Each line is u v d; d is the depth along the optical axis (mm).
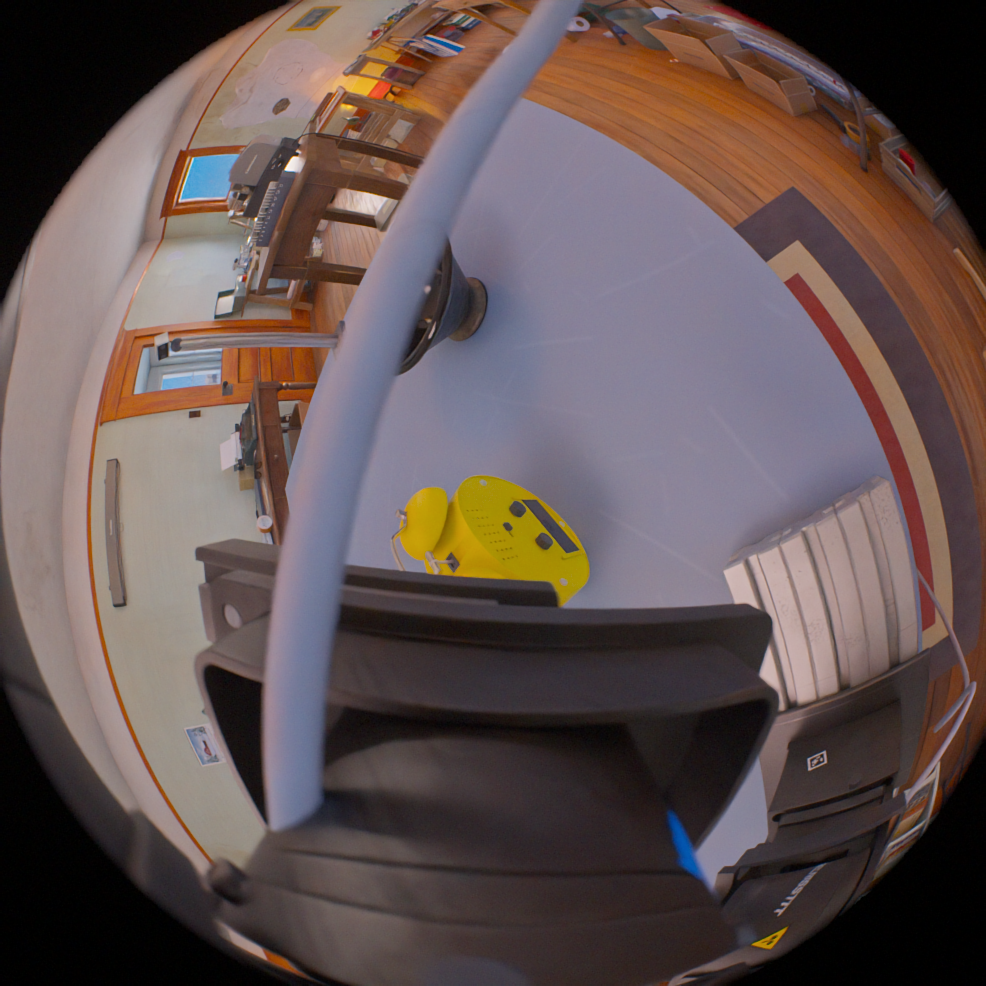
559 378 306
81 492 1258
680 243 205
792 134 369
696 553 240
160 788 843
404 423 492
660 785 55
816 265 556
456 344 395
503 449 364
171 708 1281
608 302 260
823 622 143
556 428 316
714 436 221
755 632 54
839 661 136
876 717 94
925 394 393
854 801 54
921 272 263
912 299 339
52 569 783
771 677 166
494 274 340
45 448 771
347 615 52
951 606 322
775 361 180
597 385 281
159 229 1977
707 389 219
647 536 268
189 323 2307
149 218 1676
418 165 888
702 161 671
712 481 226
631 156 205
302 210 581
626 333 255
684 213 195
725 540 223
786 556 161
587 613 57
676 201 195
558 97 913
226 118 1169
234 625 52
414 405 469
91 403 1429
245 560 69
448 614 53
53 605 689
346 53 1123
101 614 1150
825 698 134
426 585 69
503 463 367
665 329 232
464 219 359
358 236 2333
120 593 1298
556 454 320
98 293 1182
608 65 664
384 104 1485
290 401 2825
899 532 106
